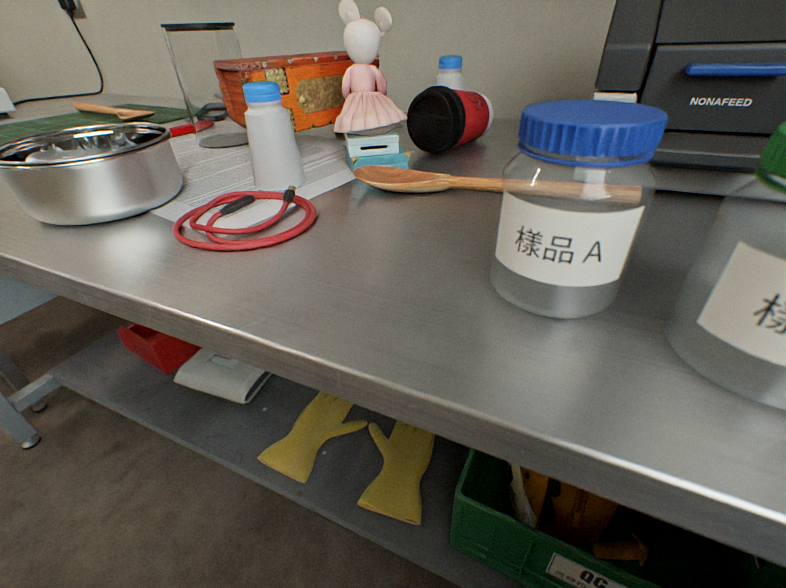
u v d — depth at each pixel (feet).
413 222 1.240
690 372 0.693
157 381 3.935
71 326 5.643
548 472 0.634
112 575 3.065
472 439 0.673
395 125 1.576
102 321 5.717
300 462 3.095
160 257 1.099
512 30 2.229
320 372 0.764
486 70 2.388
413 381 0.694
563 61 2.205
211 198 1.462
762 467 0.548
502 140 2.022
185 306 0.902
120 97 3.655
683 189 1.307
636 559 2.417
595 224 0.682
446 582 2.950
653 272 0.960
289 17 2.729
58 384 4.108
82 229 1.268
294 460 3.137
